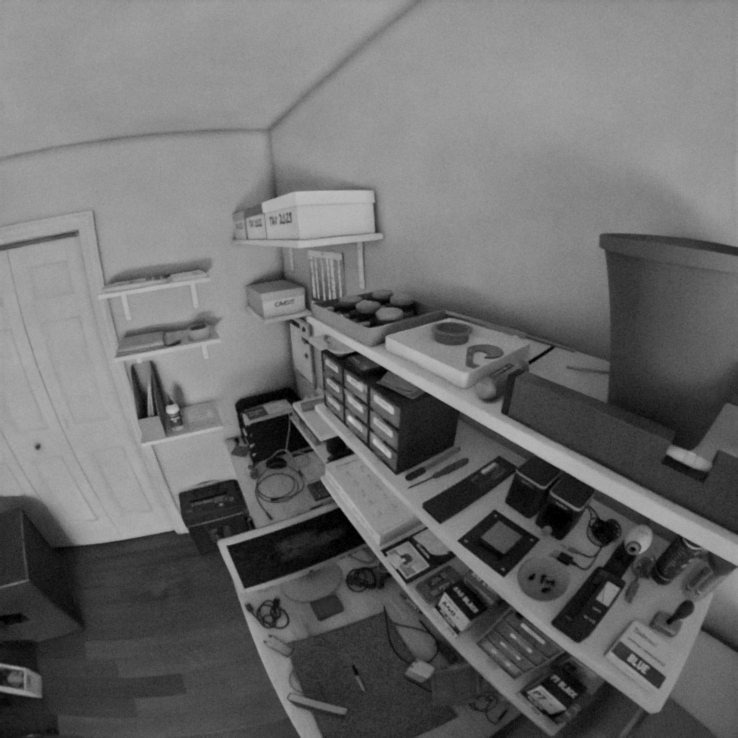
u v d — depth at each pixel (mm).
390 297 700
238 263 1551
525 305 481
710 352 119
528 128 397
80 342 1367
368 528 650
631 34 178
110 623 1014
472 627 355
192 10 490
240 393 1694
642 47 174
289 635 643
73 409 1405
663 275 151
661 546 187
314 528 800
